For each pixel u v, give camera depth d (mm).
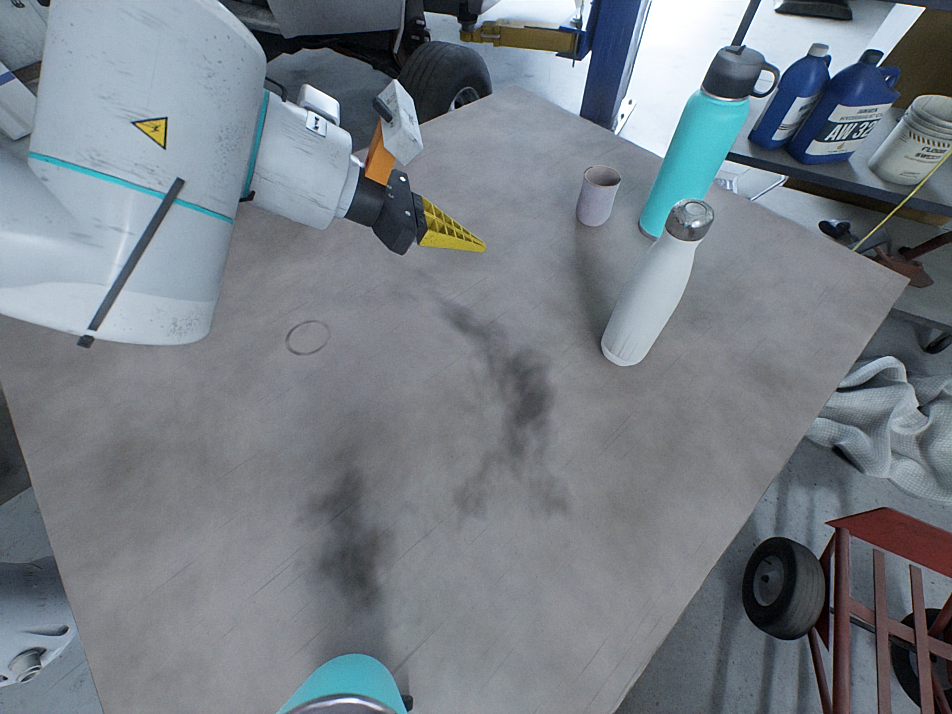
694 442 534
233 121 248
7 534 622
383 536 466
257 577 442
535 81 2865
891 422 1407
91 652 403
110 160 212
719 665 1046
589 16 2080
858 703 1008
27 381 572
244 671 397
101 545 457
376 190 393
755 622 1018
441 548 460
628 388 578
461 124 976
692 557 458
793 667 1046
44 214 205
